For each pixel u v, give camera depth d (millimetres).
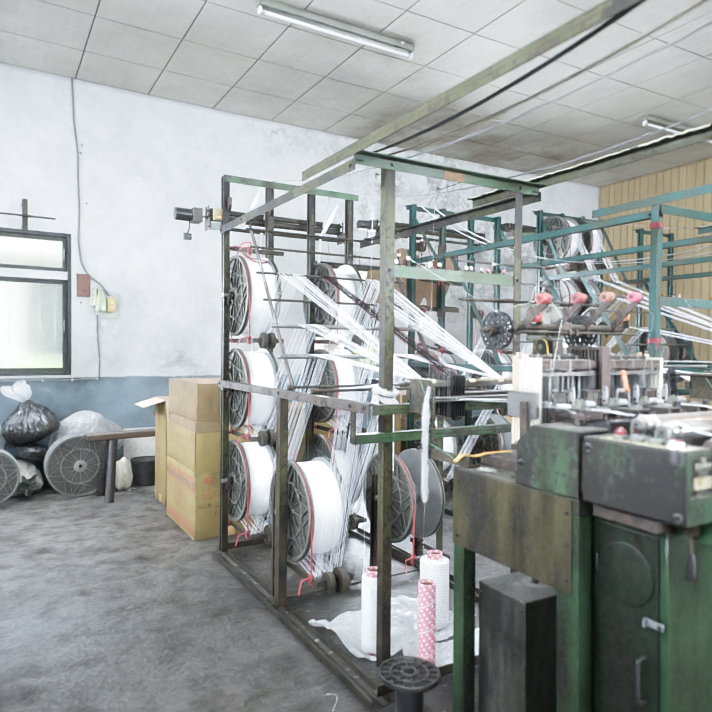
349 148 2259
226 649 2504
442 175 2442
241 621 2753
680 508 1321
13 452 5259
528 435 1682
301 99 5785
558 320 2005
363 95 5679
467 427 2534
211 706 2117
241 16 4369
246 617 2793
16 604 2939
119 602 2954
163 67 5178
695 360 5536
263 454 3524
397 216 7148
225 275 3553
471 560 1937
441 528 3284
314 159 6603
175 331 5905
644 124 6152
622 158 2352
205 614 2823
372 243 3606
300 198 6530
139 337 5743
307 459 3846
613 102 5828
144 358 5768
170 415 4398
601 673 1570
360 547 3764
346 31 4448
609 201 8712
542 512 1642
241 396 3461
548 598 1824
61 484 4921
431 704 2137
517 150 7222
